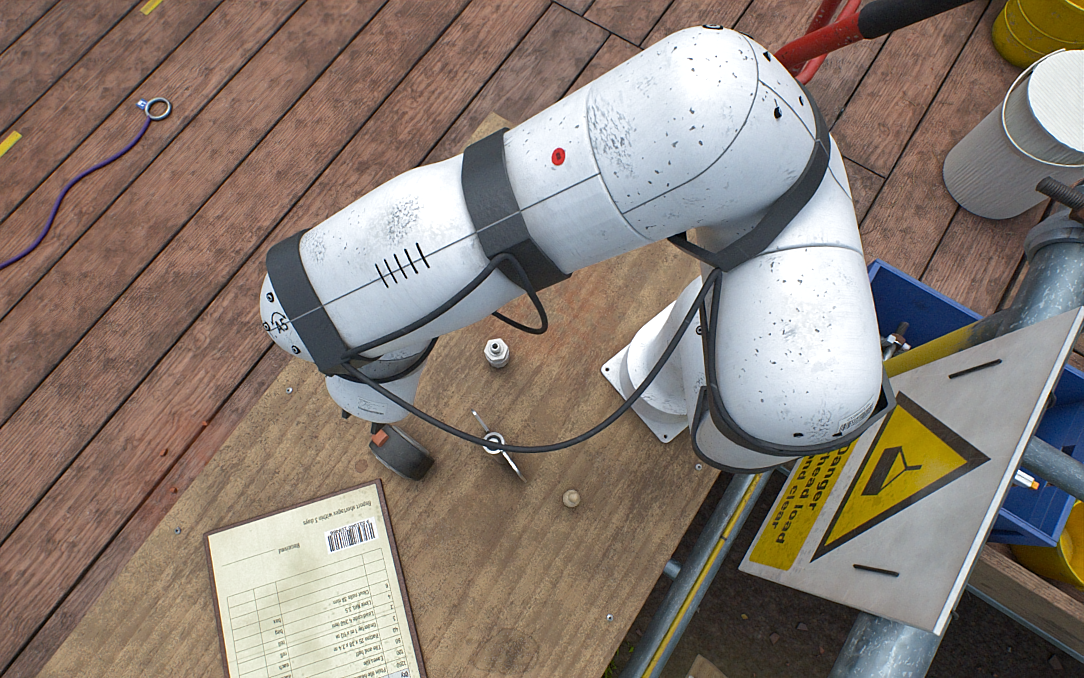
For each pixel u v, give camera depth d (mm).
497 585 675
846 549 459
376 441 649
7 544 1456
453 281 255
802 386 252
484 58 1826
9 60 1832
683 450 715
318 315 289
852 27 579
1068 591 1417
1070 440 1290
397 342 289
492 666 653
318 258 278
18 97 1796
